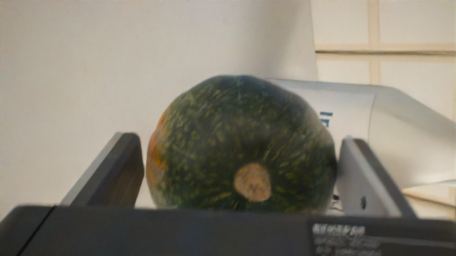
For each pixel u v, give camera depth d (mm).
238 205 125
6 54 186
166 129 131
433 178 235
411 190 400
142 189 260
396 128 230
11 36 187
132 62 240
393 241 70
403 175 241
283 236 72
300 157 125
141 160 143
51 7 199
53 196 214
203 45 283
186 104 131
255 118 123
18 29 188
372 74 374
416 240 71
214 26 289
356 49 375
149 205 267
